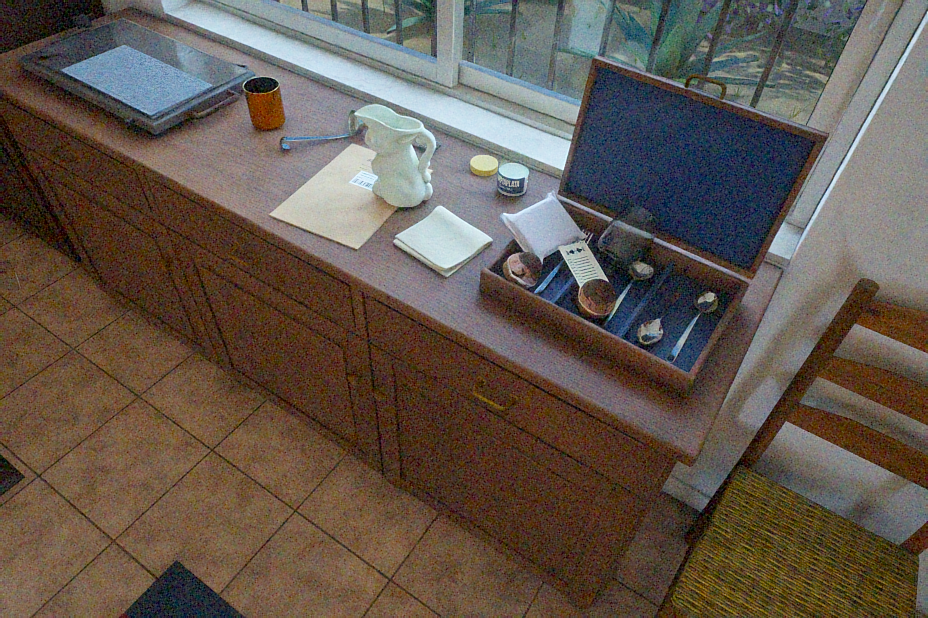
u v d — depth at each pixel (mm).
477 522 1586
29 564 1664
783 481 1589
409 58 1592
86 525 1741
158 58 1602
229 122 1496
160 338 2196
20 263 2415
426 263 1188
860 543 1314
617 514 1190
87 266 2108
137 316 2260
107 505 1782
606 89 1124
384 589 1658
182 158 1390
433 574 1690
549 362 1045
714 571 1262
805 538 1316
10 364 2096
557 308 1061
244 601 1624
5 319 2225
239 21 1820
